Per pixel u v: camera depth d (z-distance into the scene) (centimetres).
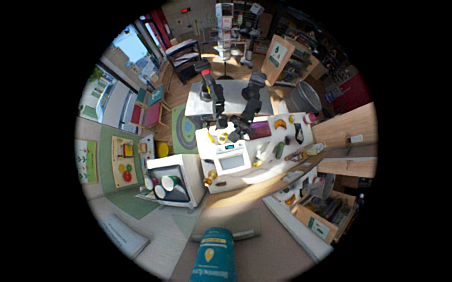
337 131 28.5
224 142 58.3
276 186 41.1
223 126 38.8
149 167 39.2
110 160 33.9
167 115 160.9
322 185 15.8
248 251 7.6
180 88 171.7
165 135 154.4
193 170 50.8
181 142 152.3
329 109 176.2
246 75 177.0
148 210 25.2
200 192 49.3
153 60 87.6
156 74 120.8
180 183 38.2
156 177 38.1
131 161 73.8
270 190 39.6
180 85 173.4
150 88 126.3
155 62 98.1
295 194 22.8
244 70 180.6
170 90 172.1
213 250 5.6
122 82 44.9
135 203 26.9
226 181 58.0
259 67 185.5
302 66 88.6
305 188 22.1
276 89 172.1
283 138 62.4
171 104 164.9
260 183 54.6
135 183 69.1
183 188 35.4
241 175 58.6
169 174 38.7
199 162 67.3
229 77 173.4
